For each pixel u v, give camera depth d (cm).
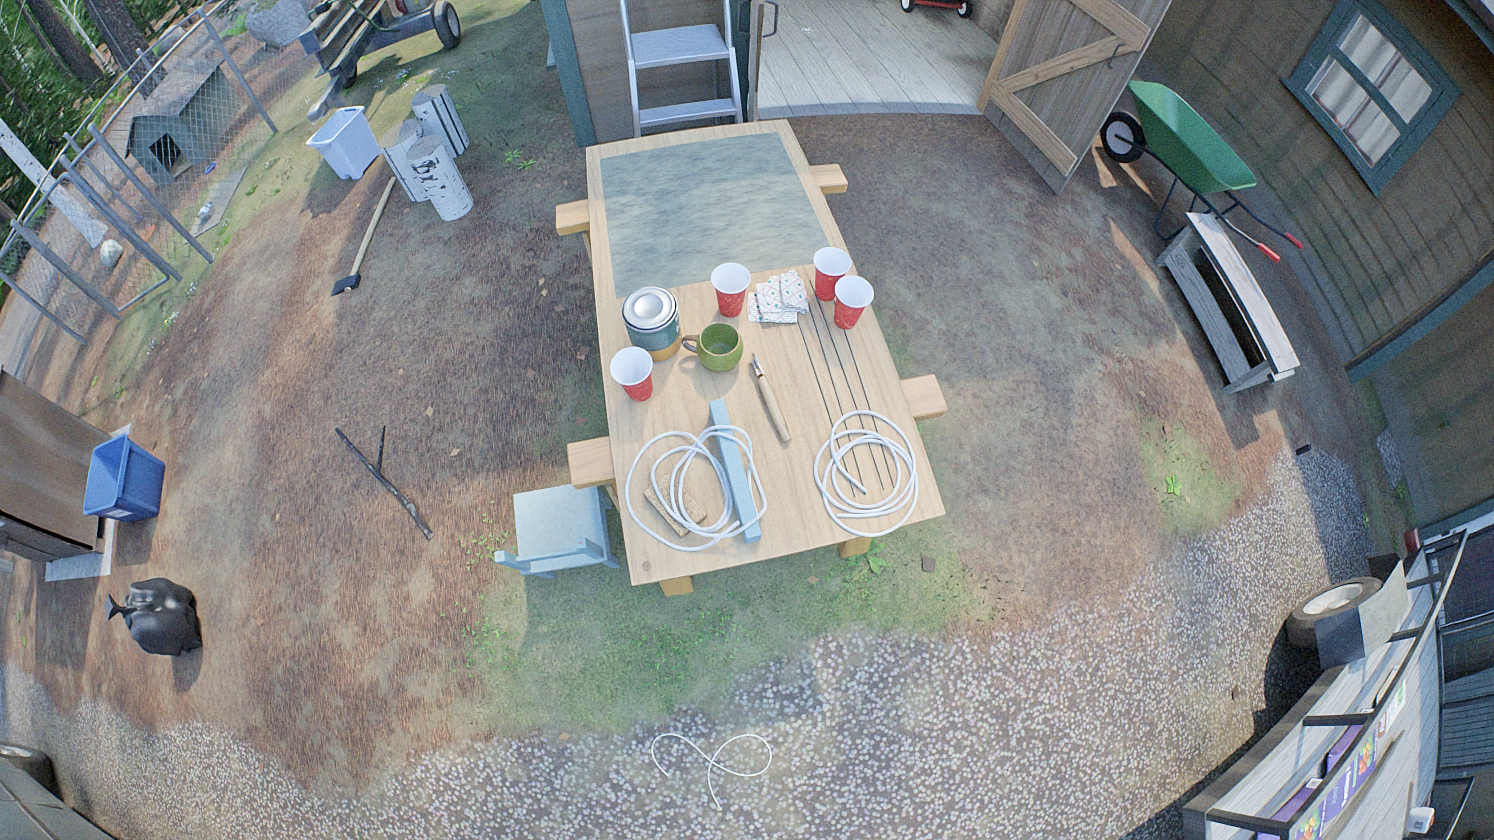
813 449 98.8
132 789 90.6
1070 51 172.0
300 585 145.7
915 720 136.6
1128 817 116.5
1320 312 210.2
